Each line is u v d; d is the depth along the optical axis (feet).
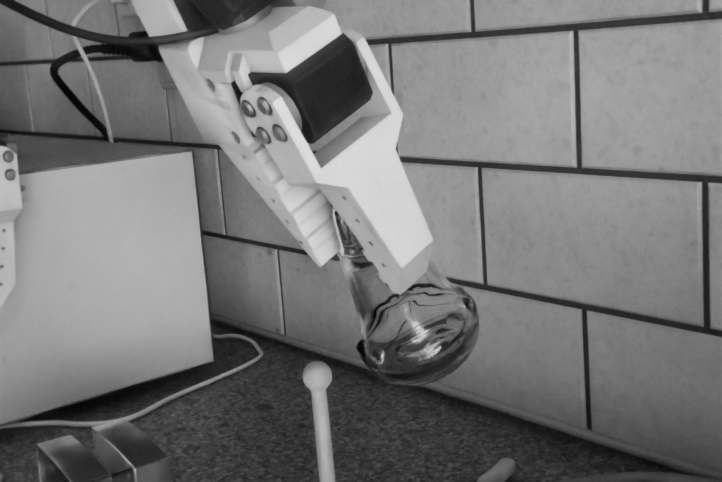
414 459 1.947
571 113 1.883
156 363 2.463
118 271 2.376
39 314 2.268
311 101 1.061
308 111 1.060
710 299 1.729
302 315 2.682
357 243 1.209
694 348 1.771
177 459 2.034
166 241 2.446
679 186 1.736
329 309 2.583
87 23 3.342
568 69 1.870
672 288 1.783
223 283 2.973
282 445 2.061
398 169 1.140
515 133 1.995
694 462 1.815
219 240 2.946
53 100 3.658
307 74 1.053
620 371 1.902
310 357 2.615
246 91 1.064
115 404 2.381
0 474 2.010
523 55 1.945
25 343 2.256
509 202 2.040
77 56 2.735
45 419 2.322
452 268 2.202
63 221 2.280
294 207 1.249
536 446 1.969
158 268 2.440
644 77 1.751
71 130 3.589
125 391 2.466
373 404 2.249
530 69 1.938
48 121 3.724
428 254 1.186
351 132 1.143
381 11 2.234
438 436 2.048
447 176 2.165
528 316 2.054
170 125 3.059
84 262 2.321
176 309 2.482
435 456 1.954
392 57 2.232
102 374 2.378
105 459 1.443
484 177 2.081
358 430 2.108
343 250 1.233
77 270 2.313
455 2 2.059
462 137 2.109
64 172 2.271
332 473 1.415
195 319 2.519
